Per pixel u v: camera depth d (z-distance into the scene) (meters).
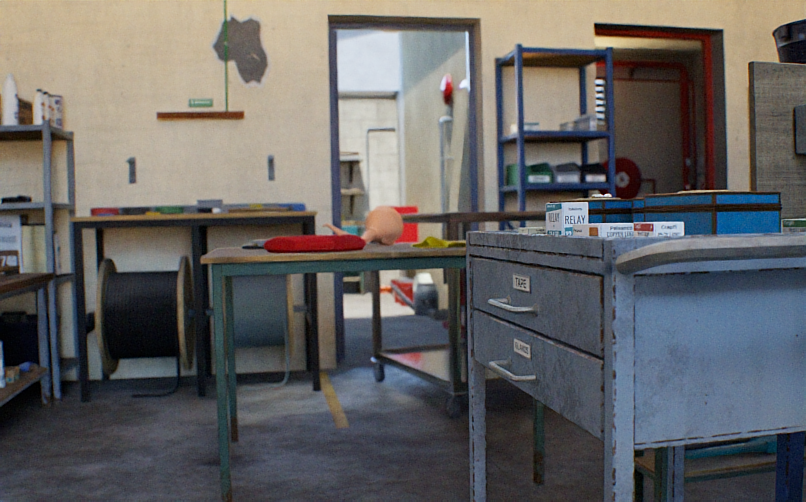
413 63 8.651
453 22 4.960
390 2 4.754
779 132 1.470
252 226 4.652
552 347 1.095
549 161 4.973
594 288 0.950
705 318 0.947
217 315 2.371
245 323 4.156
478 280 1.463
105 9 4.451
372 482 2.656
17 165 4.393
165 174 4.550
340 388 4.186
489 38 4.874
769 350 0.965
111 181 4.495
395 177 9.854
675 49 9.642
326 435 3.262
